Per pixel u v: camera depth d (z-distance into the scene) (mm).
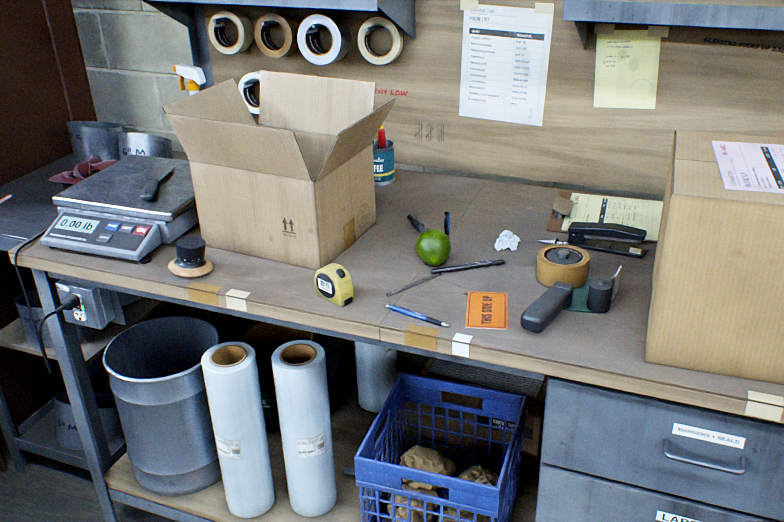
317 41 1992
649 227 1700
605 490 1392
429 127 2012
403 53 1945
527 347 1312
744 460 1243
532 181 2012
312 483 1861
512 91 1882
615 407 1302
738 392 1190
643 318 1382
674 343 1229
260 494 1895
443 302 1449
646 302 1430
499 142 1957
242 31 2021
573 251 1511
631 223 1720
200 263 1558
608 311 1406
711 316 1187
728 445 1253
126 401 1859
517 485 1947
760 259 1121
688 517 1350
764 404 1169
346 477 2033
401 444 2061
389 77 1990
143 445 1921
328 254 1583
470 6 1825
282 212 1540
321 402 1771
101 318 1729
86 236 1652
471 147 1992
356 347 2190
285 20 1962
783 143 1292
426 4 1865
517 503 1937
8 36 2233
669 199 1132
